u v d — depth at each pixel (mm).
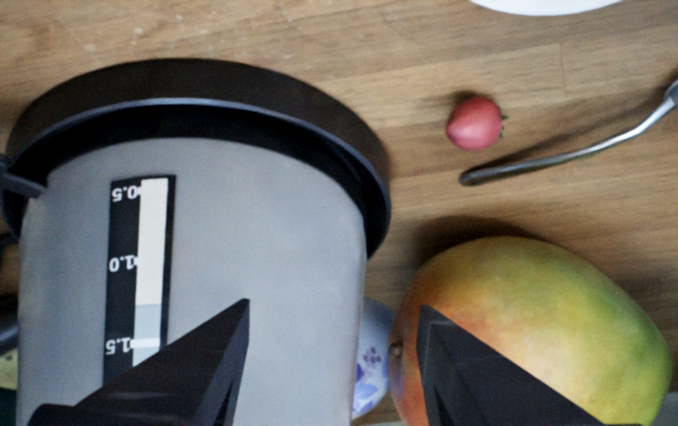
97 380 428
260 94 474
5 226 585
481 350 204
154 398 179
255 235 457
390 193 536
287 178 476
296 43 471
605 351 542
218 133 472
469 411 186
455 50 476
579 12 458
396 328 588
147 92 467
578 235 602
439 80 493
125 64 477
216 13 455
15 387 638
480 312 530
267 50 474
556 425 163
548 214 584
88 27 461
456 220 588
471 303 533
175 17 457
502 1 441
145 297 437
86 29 462
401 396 570
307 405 443
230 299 441
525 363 526
